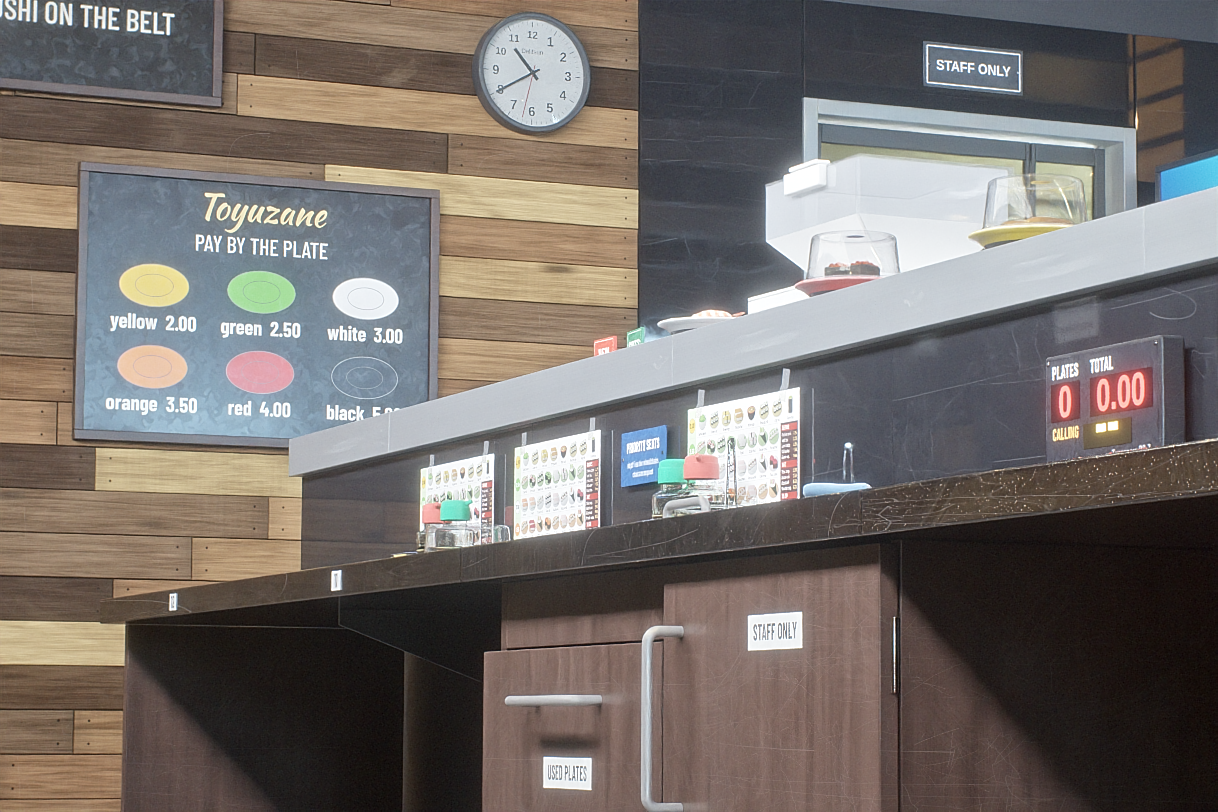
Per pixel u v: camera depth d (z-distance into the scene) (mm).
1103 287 3276
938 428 3596
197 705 5044
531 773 3368
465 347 7600
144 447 7258
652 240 7826
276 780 5085
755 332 4004
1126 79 8435
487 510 4877
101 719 7161
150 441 7237
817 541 2735
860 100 8101
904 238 4971
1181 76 8506
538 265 7697
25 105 7225
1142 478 2258
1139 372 3141
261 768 5077
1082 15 8410
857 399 3782
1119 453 2288
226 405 7327
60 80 7241
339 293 7465
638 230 7825
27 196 7205
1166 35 8512
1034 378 3406
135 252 7274
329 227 7470
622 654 3159
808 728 2775
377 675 5170
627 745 3137
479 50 7646
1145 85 8457
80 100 7274
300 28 7508
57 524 7159
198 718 5043
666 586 3069
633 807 3117
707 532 2931
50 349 7192
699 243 7878
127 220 7274
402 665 5189
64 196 7240
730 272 7905
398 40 7606
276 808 5081
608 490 4468
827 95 8064
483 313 7629
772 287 7949
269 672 5097
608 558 3143
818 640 2765
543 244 7711
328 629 5144
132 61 7314
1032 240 3384
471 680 4940
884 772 2653
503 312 7651
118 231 7263
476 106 7674
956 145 8278
